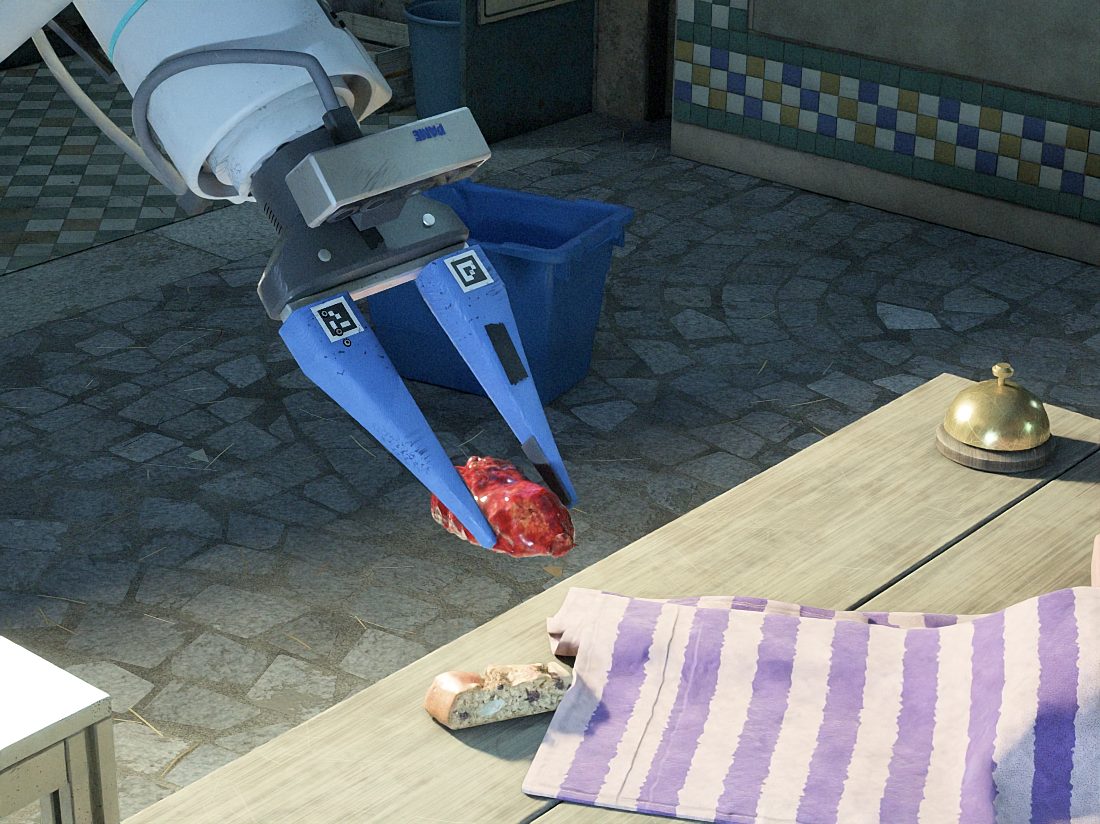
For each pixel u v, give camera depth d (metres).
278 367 3.778
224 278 4.176
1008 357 3.873
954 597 1.430
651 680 1.320
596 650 1.337
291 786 1.217
